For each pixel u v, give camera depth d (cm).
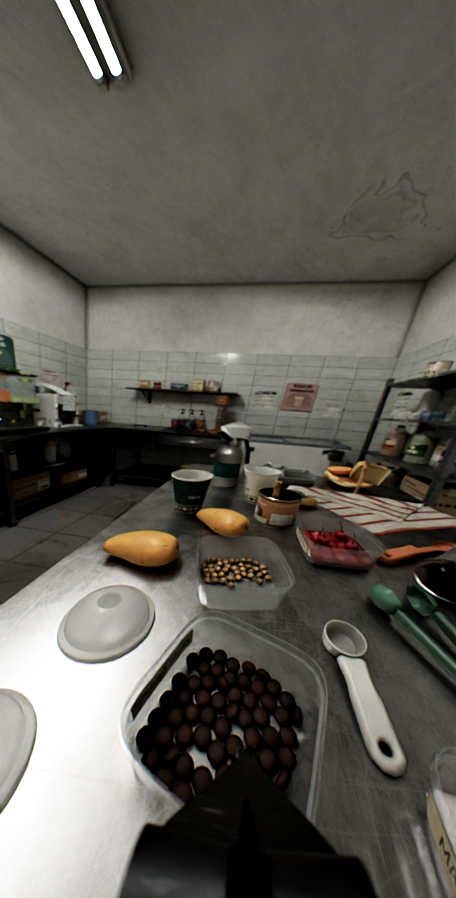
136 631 24.3
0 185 135.3
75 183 131.1
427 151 104.9
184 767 15.6
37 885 11.8
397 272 191.2
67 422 214.6
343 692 20.9
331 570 37.5
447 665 22.5
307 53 78.7
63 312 228.1
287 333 228.4
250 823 6.4
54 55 82.9
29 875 12.0
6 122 104.0
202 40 77.4
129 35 77.3
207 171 119.8
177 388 243.0
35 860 12.4
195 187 128.9
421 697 20.9
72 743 16.8
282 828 6.2
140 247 180.7
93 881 12.0
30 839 13.0
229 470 72.8
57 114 99.9
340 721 18.9
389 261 178.7
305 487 77.3
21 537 143.0
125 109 96.8
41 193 138.8
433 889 12.3
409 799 15.2
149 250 183.6
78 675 20.9
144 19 73.9
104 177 126.5
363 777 16.0
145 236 168.7
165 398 266.6
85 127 104.0
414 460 133.1
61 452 221.9
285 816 6.5
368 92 87.2
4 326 181.7
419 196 125.9
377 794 15.3
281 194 129.8
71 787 14.8
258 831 6.1
